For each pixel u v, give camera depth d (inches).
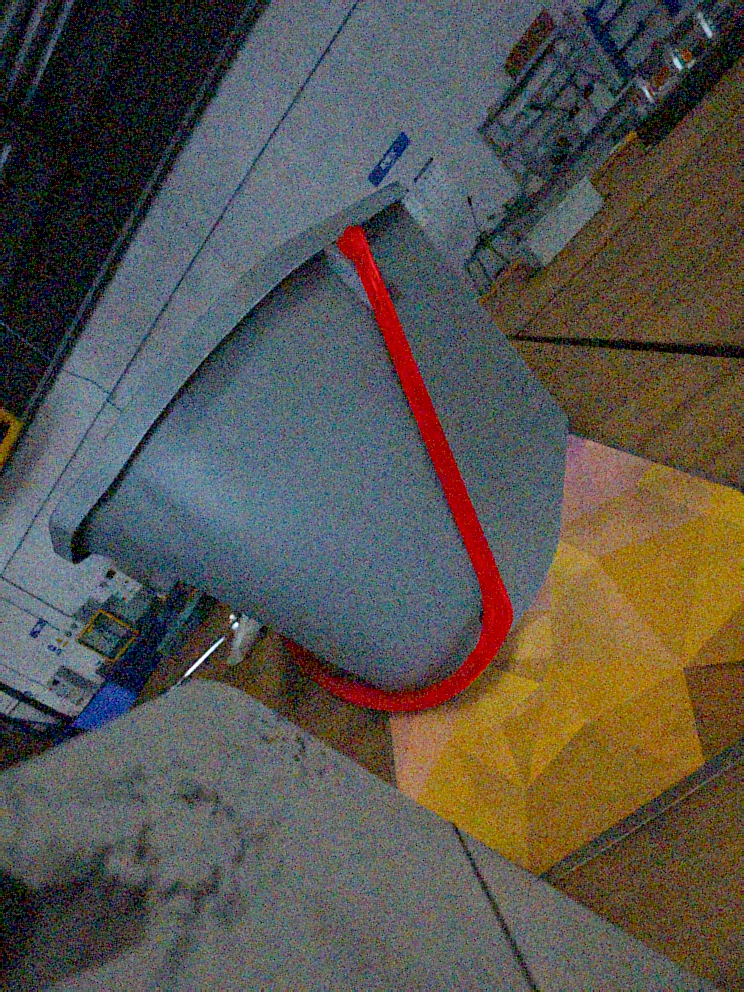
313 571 8.94
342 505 8.45
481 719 9.33
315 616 9.76
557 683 8.43
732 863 4.97
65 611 272.49
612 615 8.46
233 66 158.01
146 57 156.93
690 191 20.31
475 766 8.65
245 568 9.00
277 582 9.16
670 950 4.89
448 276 12.68
